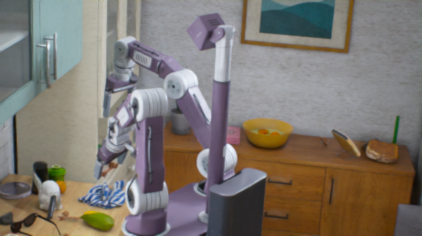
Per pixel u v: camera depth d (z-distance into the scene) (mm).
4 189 3093
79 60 3034
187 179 4076
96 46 3106
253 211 2303
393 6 4015
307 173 3957
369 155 3956
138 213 2204
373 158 3948
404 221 3640
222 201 2177
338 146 4158
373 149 3951
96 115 3206
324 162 3922
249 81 4275
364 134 4271
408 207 3641
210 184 2302
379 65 4130
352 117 4249
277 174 3985
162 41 4278
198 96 2519
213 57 4263
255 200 2296
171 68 2512
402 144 4255
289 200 4023
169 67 2514
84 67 3144
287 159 3943
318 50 4140
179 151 4033
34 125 3267
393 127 4231
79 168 3300
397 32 4056
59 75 2803
